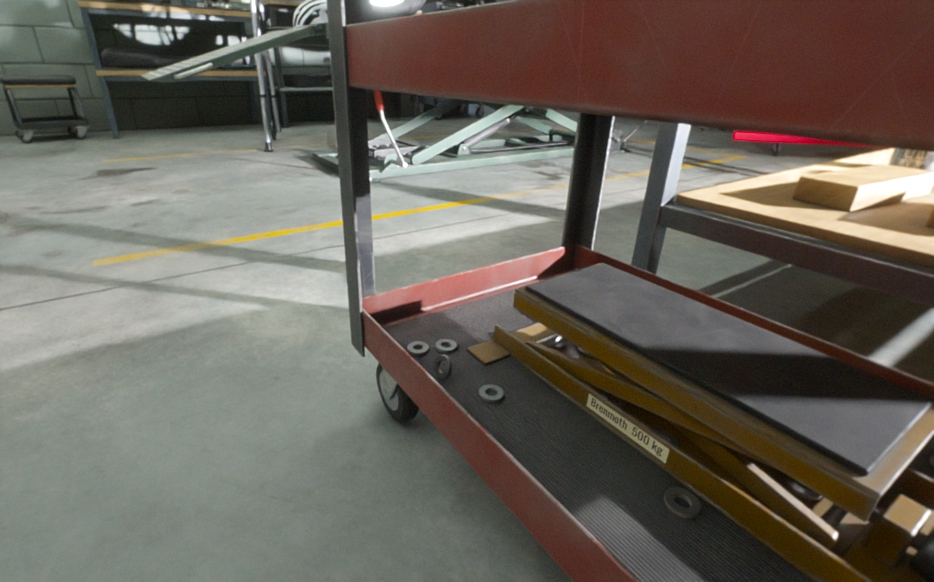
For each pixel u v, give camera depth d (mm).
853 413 345
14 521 533
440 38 335
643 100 215
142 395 736
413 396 514
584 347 471
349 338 897
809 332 941
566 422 474
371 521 539
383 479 594
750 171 2421
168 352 846
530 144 2960
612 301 505
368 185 574
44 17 3090
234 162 2455
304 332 915
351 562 494
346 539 518
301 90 3716
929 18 135
